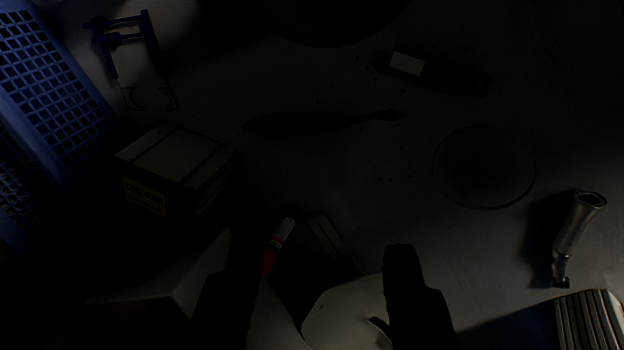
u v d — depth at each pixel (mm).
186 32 333
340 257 401
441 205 325
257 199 408
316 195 373
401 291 130
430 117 289
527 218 301
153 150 360
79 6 365
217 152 372
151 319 455
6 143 476
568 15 224
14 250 460
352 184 349
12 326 463
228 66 335
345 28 179
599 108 243
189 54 344
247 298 130
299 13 193
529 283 332
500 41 246
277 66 316
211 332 111
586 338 285
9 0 361
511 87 257
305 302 469
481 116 275
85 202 346
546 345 360
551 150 268
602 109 243
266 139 361
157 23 340
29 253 470
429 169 312
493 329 375
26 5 373
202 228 434
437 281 371
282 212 404
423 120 293
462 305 374
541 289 330
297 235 413
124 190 341
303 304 473
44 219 521
